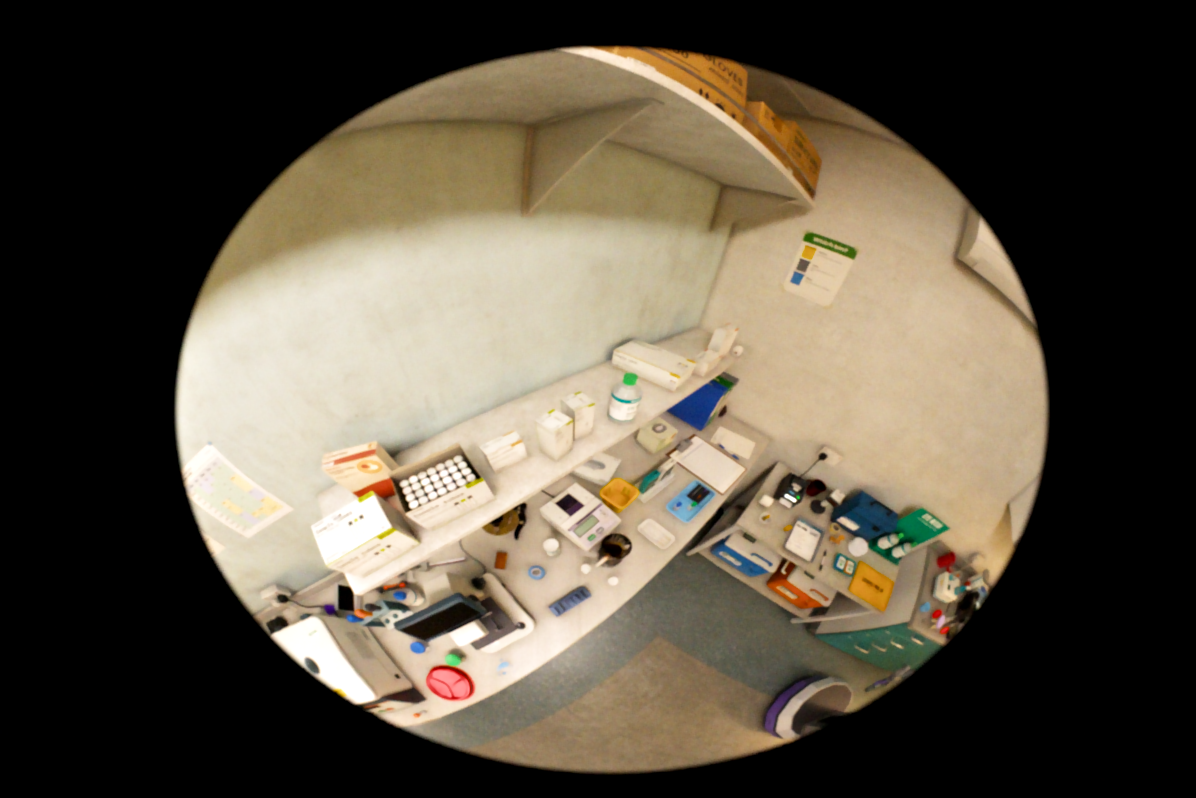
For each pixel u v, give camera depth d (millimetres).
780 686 848
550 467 602
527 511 945
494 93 129
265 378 260
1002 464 476
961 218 272
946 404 666
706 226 825
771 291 998
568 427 564
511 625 516
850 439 1059
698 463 1200
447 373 557
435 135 205
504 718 660
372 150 162
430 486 430
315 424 377
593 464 1123
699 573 1546
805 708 546
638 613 1321
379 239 289
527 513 938
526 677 927
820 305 890
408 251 338
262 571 310
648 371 870
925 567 744
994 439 506
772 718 583
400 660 429
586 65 81
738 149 307
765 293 1020
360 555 309
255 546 296
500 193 365
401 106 92
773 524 1096
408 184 252
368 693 193
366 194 219
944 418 689
